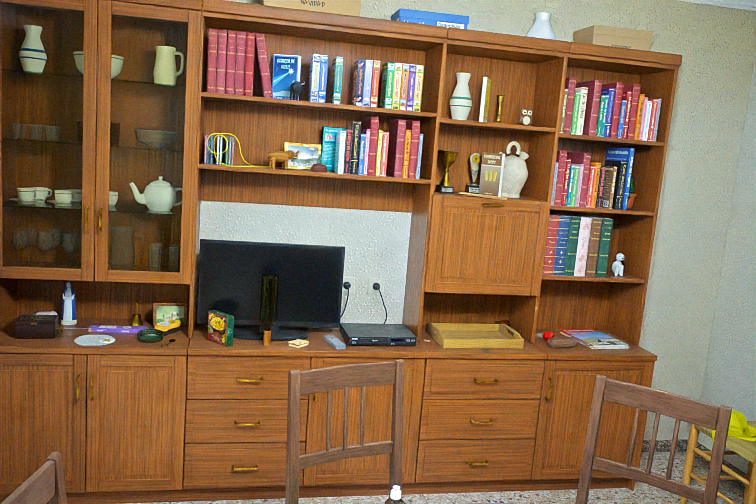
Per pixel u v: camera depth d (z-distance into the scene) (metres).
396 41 3.057
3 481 2.803
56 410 2.792
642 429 3.372
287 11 2.829
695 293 3.823
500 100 3.259
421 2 3.249
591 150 3.541
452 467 3.193
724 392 3.763
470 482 3.287
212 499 3.041
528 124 3.281
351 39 3.102
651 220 3.374
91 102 2.740
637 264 3.474
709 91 3.629
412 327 3.297
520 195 3.505
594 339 3.437
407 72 3.045
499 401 3.188
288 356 2.937
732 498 3.449
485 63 3.351
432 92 3.137
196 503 3.011
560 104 3.159
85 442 2.838
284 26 2.889
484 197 3.167
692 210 3.730
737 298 3.698
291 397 2.044
